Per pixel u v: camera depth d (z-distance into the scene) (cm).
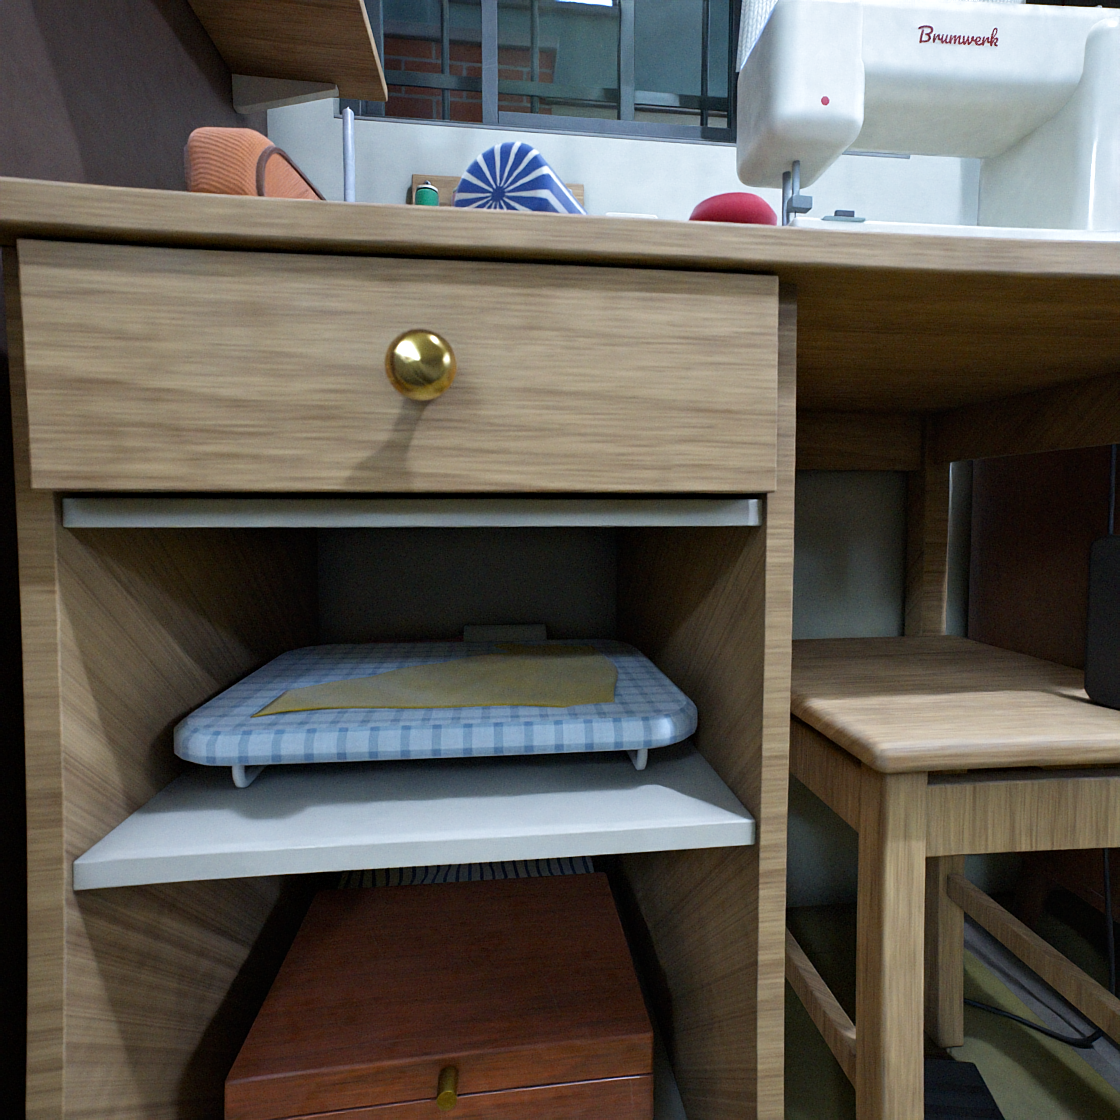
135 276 29.3
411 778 42.5
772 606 35.6
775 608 35.7
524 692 45.9
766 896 36.4
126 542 37.0
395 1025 44.3
